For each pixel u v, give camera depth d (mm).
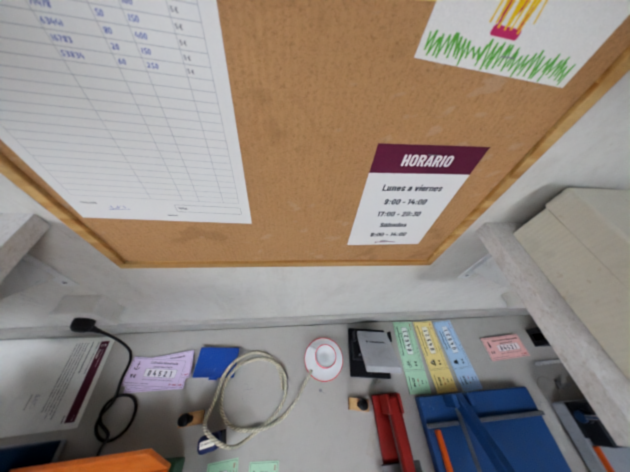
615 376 233
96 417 539
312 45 160
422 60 172
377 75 178
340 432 572
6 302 468
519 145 241
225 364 623
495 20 156
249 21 147
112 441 517
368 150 232
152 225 298
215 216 293
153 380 590
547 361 742
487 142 235
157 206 271
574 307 275
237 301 559
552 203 296
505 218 362
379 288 560
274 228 323
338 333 725
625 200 276
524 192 315
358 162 243
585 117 231
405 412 614
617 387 226
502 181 279
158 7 139
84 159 215
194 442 531
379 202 295
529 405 628
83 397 557
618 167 290
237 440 541
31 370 578
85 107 180
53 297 466
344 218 316
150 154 216
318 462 533
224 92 179
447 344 739
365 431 579
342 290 553
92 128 193
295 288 522
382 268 472
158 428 539
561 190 318
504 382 689
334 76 176
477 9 151
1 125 186
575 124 236
